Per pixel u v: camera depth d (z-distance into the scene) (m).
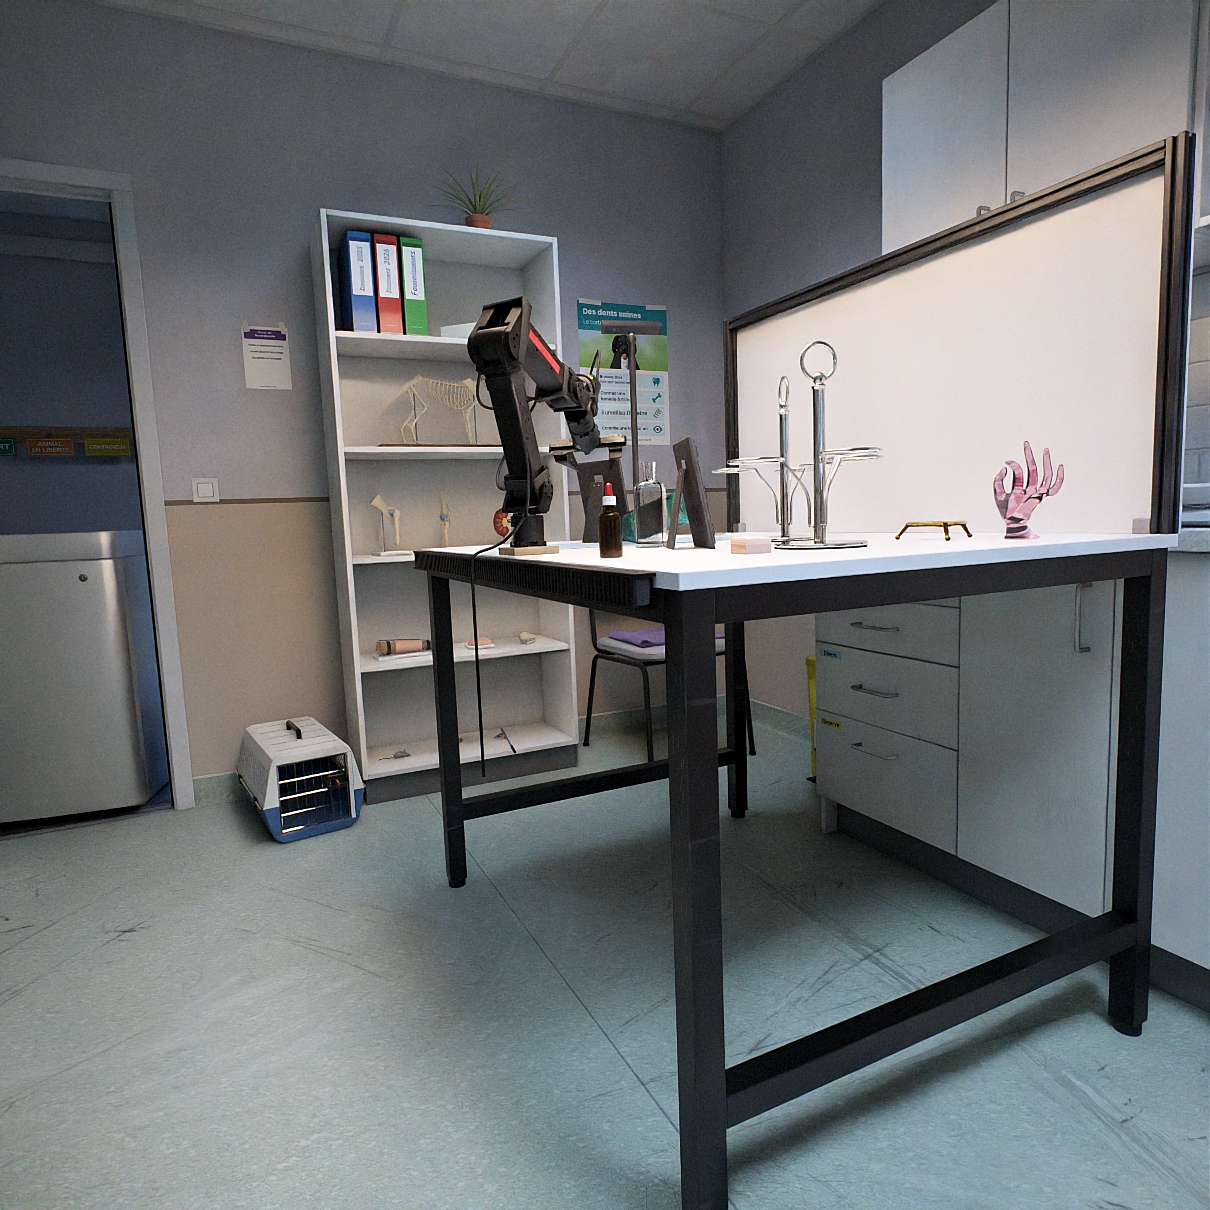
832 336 1.992
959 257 1.643
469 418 3.047
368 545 2.925
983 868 1.813
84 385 3.924
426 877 2.147
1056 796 1.632
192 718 2.736
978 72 1.929
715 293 3.496
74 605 2.570
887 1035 1.118
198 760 2.756
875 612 2.049
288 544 2.822
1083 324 1.425
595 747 3.293
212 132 2.611
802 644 3.227
